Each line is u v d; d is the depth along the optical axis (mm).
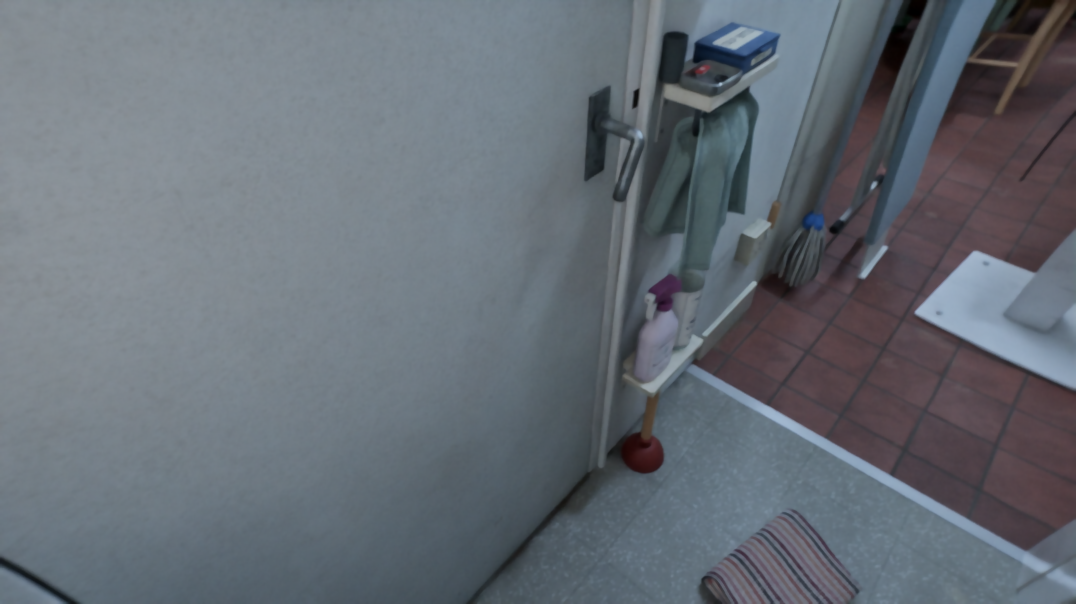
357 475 750
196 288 477
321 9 452
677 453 1497
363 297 618
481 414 919
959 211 2259
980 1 1525
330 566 796
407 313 681
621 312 1108
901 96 1653
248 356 544
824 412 1589
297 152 489
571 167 799
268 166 476
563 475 1329
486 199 695
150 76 389
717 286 1564
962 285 1934
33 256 388
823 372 1690
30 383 421
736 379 1671
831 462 1479
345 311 608
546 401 1081
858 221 2217
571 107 740
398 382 726
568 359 1072
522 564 1298
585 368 1150
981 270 1988
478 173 665
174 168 424
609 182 895
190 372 507
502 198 717
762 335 1794
